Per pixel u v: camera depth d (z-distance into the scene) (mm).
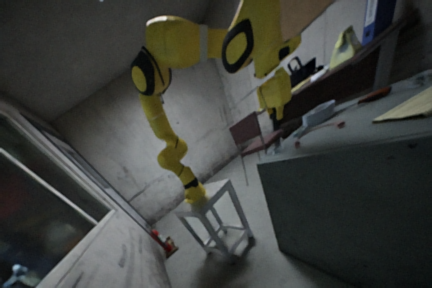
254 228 1379
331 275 771
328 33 1567
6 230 1973
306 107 1990
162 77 573
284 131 2620
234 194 1028
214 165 3590
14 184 2251
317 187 504
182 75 2620
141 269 1148
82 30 1420
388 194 368
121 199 2681
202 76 2756
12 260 1975
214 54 516
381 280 555
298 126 2392
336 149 397
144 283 1017
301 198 590
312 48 1724
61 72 1636
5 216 2331
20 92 1532
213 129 3234
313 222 626
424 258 400
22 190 2314
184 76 2638
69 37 1398
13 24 1090
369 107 462
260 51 408
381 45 1220
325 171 449
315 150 455
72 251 712
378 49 1308
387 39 1184
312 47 1719
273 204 756
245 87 2635
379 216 417
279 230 879
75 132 2320
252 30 385
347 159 386
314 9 1519
